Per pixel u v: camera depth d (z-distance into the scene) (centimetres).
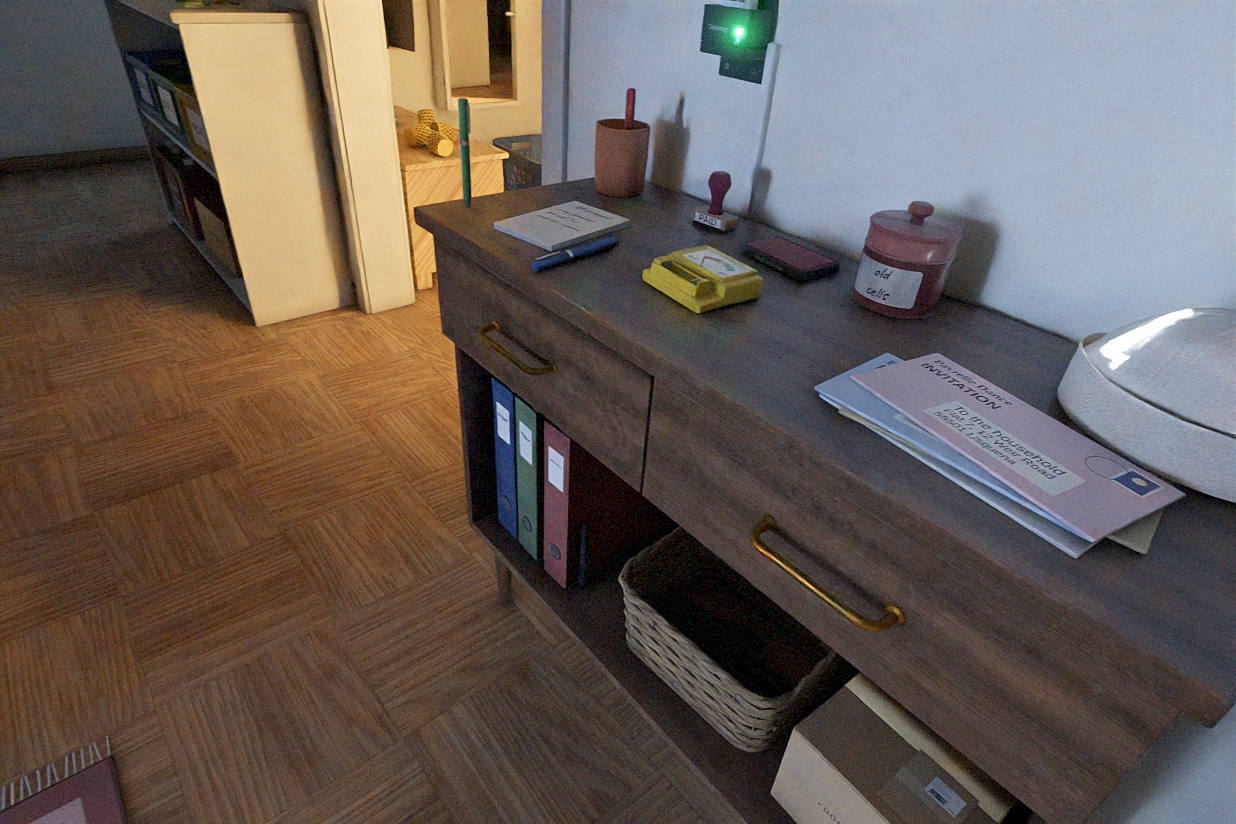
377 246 230.2
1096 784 45.7
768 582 64.8
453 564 146.9
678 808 107.9
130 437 175.6
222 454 172.4
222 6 196.3
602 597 114.0
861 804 74.8
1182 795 79.0
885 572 53.6
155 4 189.8
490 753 113.3
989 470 49.7
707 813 107.5
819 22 82.7
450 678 124.3
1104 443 54.1
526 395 90.1
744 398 58.1
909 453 52.9
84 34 336.5
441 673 125.1
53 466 164.7
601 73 114.1
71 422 179.2
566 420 84.2
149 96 252.9
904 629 54.0
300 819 103.2
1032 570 43.3
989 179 73.8
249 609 134.0
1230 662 38.3
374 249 230.0
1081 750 45.7
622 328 67.4
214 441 176.3
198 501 157.9
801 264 81.2
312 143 212.4
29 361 201.9
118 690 118.4
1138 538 45.4
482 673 125.5
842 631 59.3
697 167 104.7
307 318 234.5
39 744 110.0
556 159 128.3
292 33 195.7
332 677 123.0
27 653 123.2
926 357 63.3
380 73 205.8
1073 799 47.4
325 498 161.3
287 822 102.7
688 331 67.8
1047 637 45.0
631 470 76.6
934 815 73.0
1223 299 62.0
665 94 104.9
